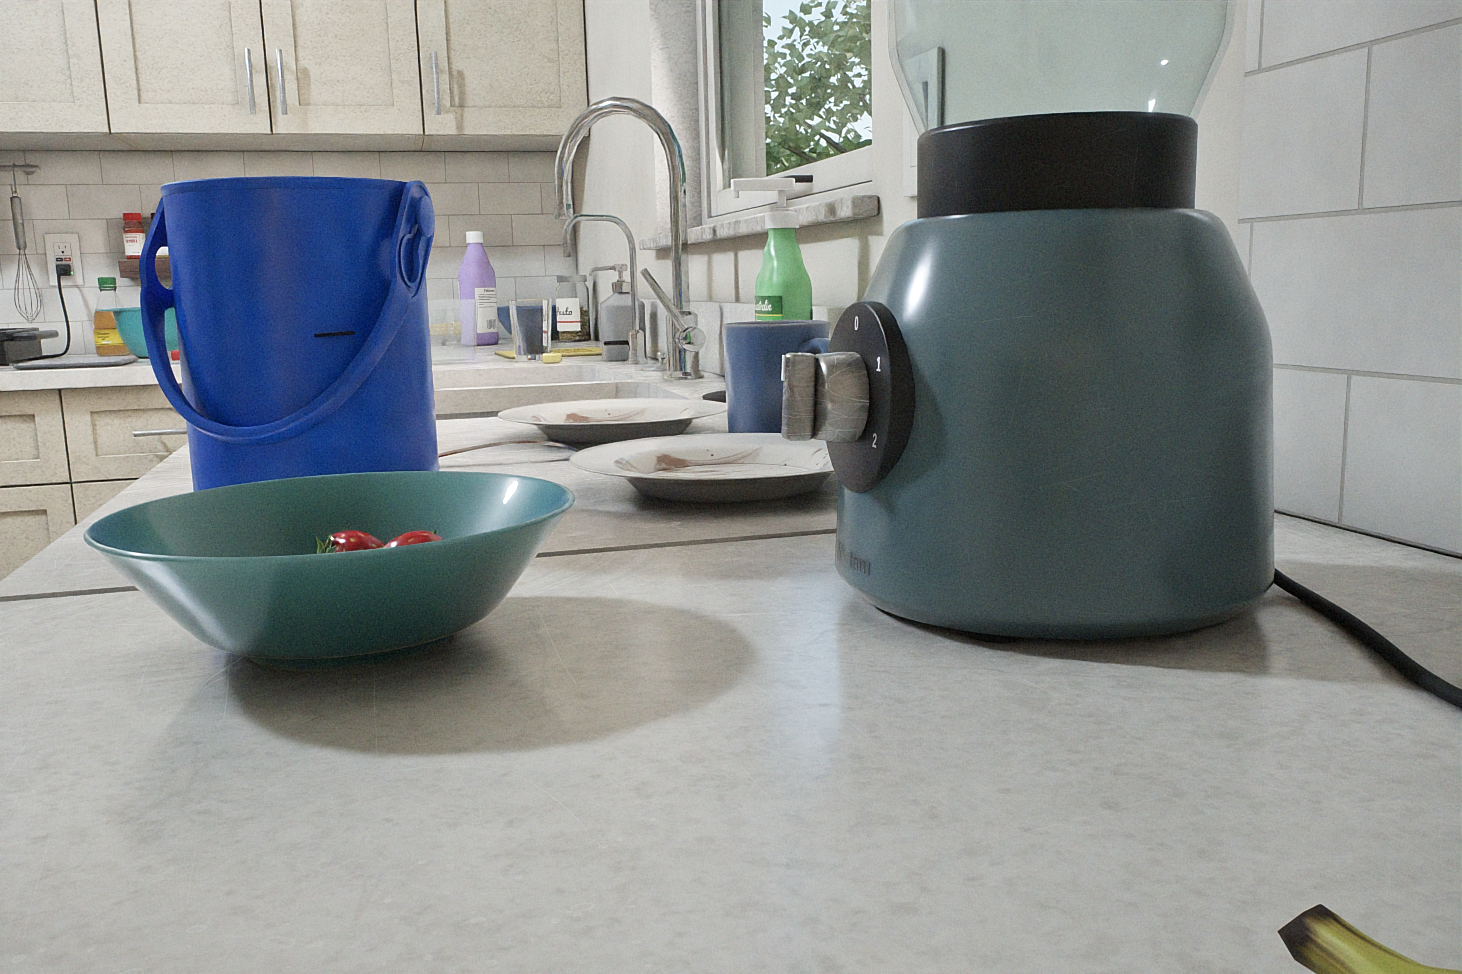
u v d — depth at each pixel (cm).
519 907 25.6
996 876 26.4
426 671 41.5
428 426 66.7
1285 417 63.6
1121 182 41.8
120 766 33.8
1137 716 35.6
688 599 50.1
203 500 48.7
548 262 304.7
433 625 41.0
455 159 294.9
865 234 119.0
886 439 43.0
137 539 44.4
